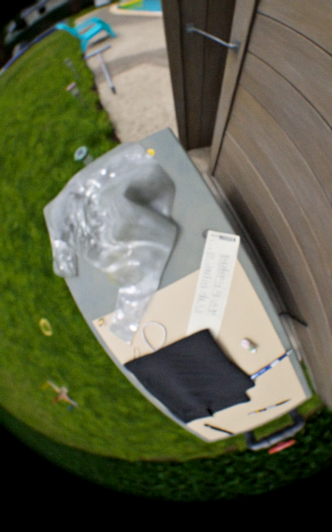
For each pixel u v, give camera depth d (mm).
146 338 307
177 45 341
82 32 1696
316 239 440
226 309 316
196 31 298
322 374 667
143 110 1188
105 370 935
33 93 1330
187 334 309
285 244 645
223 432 248
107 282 324
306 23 87
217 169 950
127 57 1327
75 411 791
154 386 279
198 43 351
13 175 1146
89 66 1335
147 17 1619
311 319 657
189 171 353
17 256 1030
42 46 1899
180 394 274
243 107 429
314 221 415
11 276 988
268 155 471
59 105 1248
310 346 766
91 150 1128
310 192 379
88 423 761
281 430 298
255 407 274
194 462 619
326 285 460
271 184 541
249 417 267
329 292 452
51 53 1583
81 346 947
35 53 1797
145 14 1620
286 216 549
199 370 288
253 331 309
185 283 323
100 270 327
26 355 867
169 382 281
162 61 1292
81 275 325
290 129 324
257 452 566
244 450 691
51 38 1982
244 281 323
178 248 334
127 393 905
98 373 898
